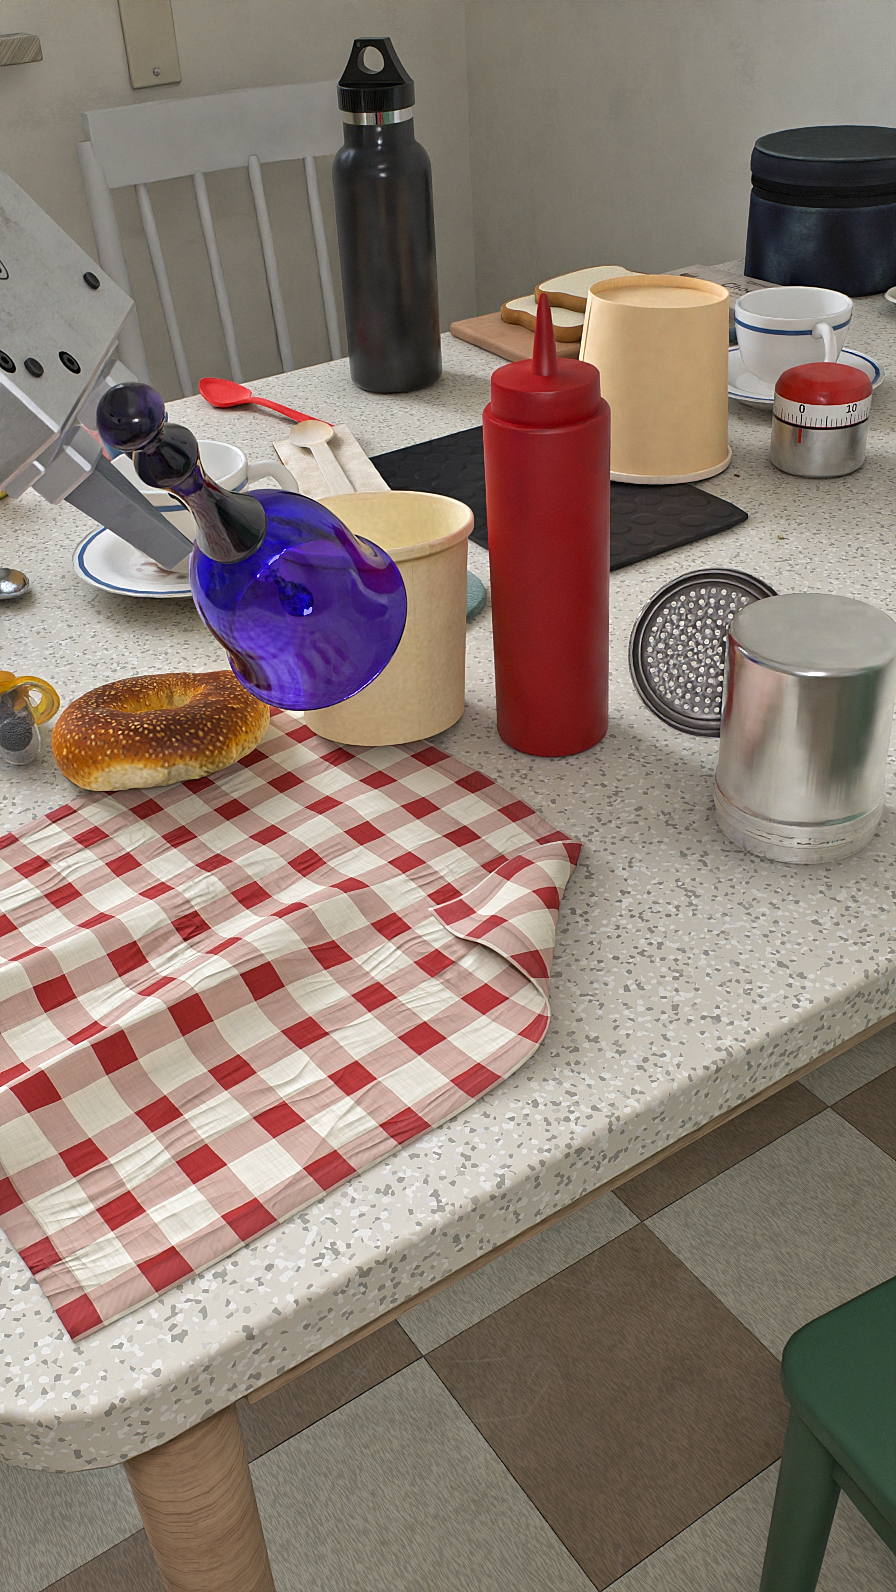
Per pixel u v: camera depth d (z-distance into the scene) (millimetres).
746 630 585
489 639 787
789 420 933
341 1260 454
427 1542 1136
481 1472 1182
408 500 714
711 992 546
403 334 1097
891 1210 1377
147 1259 457
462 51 1843
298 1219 468
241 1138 497
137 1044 524
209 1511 548
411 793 666
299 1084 517
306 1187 478
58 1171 488
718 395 932
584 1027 534
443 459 996
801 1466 769
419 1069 520
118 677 773
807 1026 539
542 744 681
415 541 721
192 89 1677
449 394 1119
